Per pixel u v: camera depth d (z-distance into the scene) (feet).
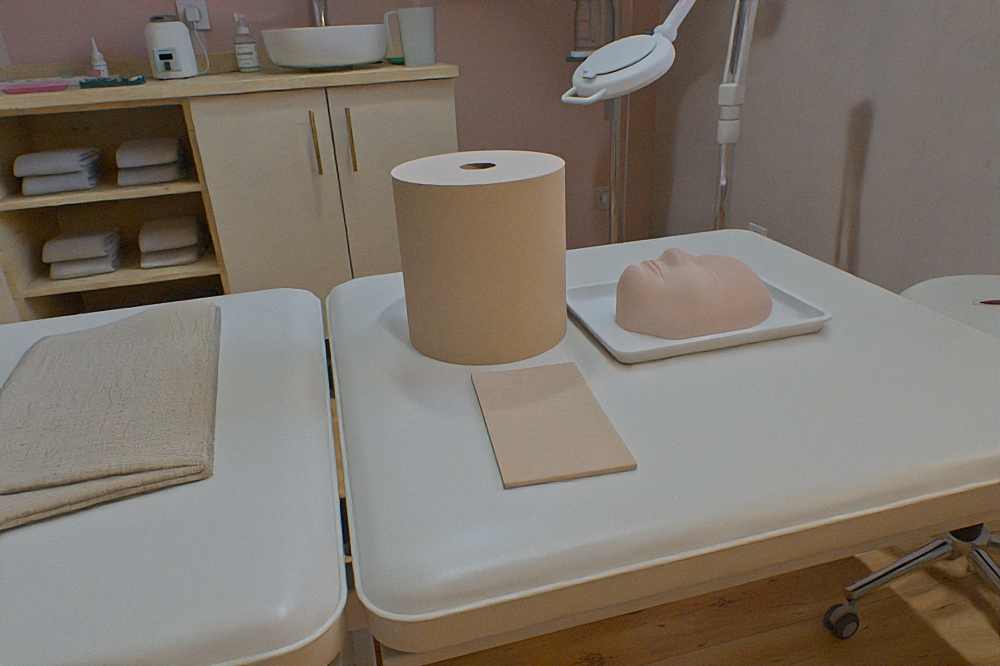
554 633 3.954
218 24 7.115
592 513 1.762
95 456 1.979
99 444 2.037
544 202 2.384
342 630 1.647
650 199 9.115
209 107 5.974
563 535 1.699
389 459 2.028
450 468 1.961
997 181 4.433
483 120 8.171
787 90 6.237
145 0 6.878
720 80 7.218
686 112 7.964
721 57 7.140
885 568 3.834
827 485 1.839
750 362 2.448
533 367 2.459
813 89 5.915
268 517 1.809
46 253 6.390
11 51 6.757
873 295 2.958
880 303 2.873
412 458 2.018
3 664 1.431
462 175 2.401
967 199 4.658
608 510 1.770
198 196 7.632
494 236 2.336
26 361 2.607
